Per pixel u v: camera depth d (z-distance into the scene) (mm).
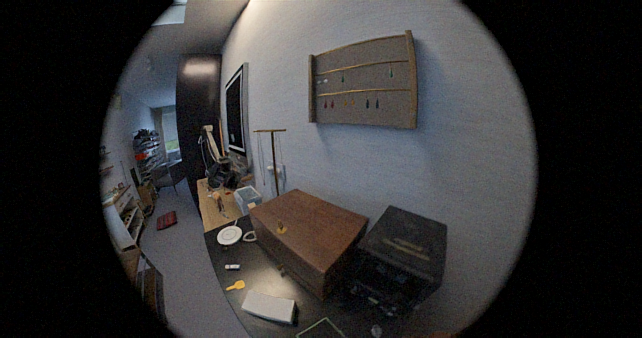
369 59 266
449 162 221
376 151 341
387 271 207
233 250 331
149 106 2012
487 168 155
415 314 308
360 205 414
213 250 311
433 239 174
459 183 210
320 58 355
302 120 493
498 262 107
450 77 168
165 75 1183
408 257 154
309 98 406
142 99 1383
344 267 257
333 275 213
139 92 1049
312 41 364
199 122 1249
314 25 334
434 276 111
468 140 180
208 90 1214
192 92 1065
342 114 366
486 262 140
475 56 103
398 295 173
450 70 161
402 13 164
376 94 288
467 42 100
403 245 178
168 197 1965
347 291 237
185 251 980
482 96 129
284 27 422
